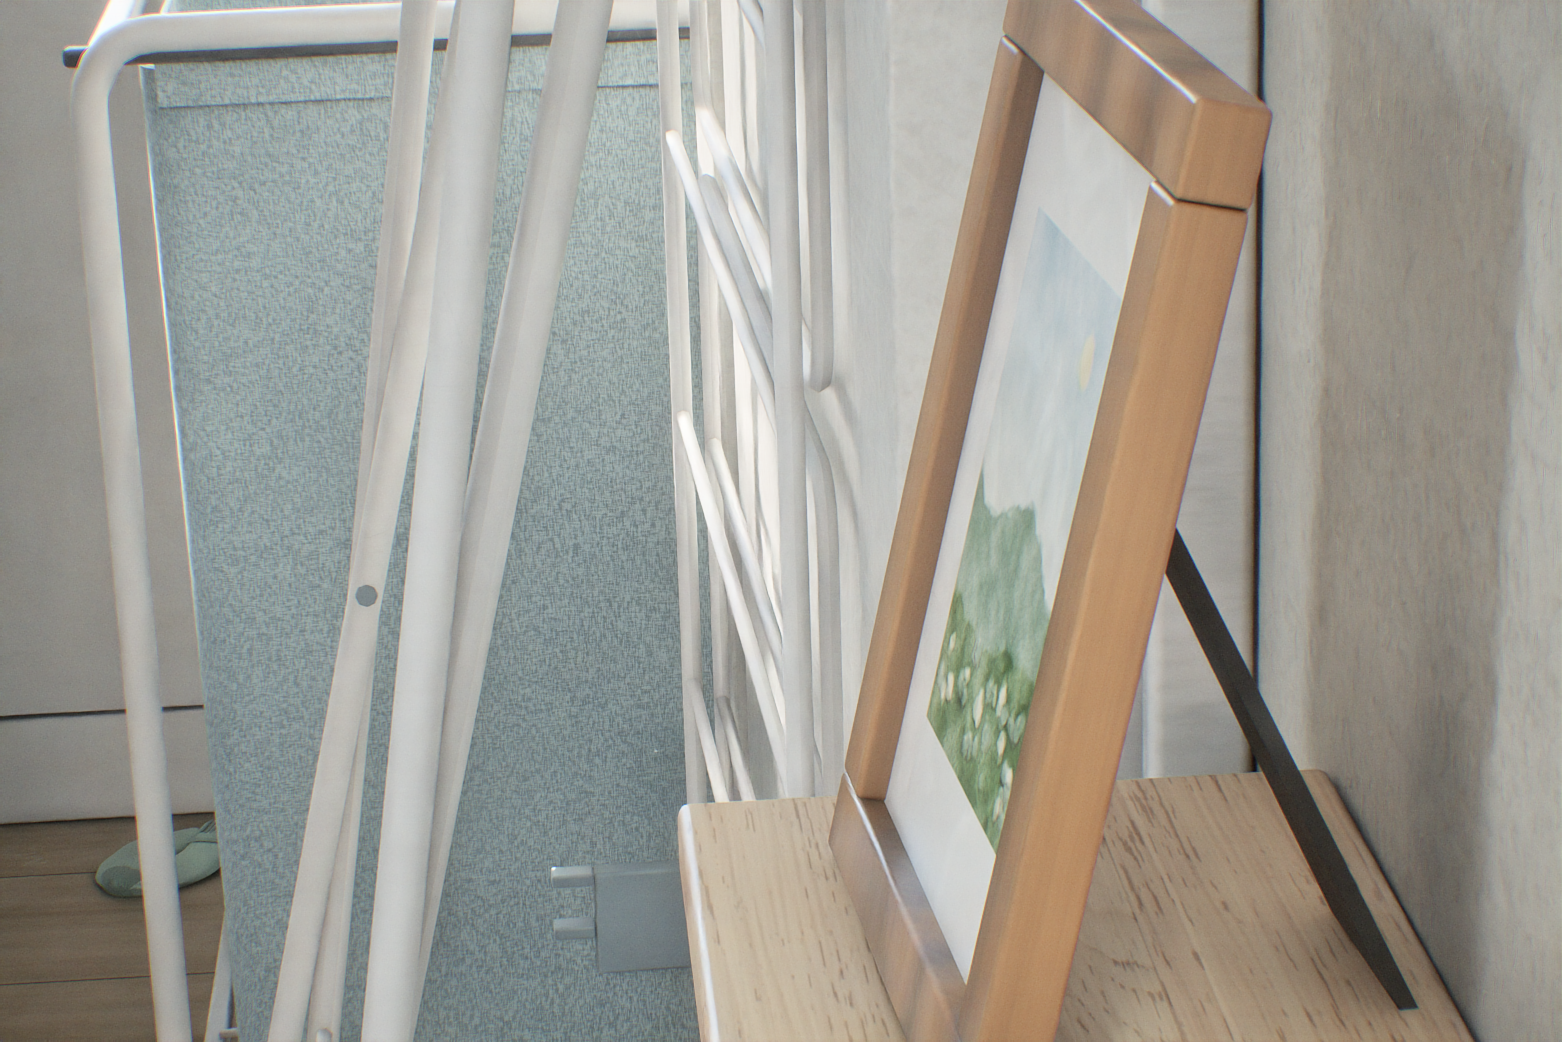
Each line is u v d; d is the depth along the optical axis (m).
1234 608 0.966
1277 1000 0.771
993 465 0.774
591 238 2.004
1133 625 0.676
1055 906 0.692
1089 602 0.674
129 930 2.773
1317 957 0.789
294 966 1.773
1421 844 0.798
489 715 2.090
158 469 2.878
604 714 2.093
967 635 0.775
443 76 1.651
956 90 1.041
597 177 1.993
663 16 1.631
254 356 2.015
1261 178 0.934
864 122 1.101
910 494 0.813
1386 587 0.818
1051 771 0.683
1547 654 0.688
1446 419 0.756
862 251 1.128
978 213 0.789
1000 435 0.772
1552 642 0.684
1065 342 0.733
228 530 2.046
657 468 2.048
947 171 1.048
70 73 2.778
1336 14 0.838
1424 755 0.791
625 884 1.731
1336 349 0.857
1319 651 0.894
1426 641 0.784
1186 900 0.818
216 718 2.086
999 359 0.781
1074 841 0.688
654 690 2.090
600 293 2.014
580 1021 2.154
